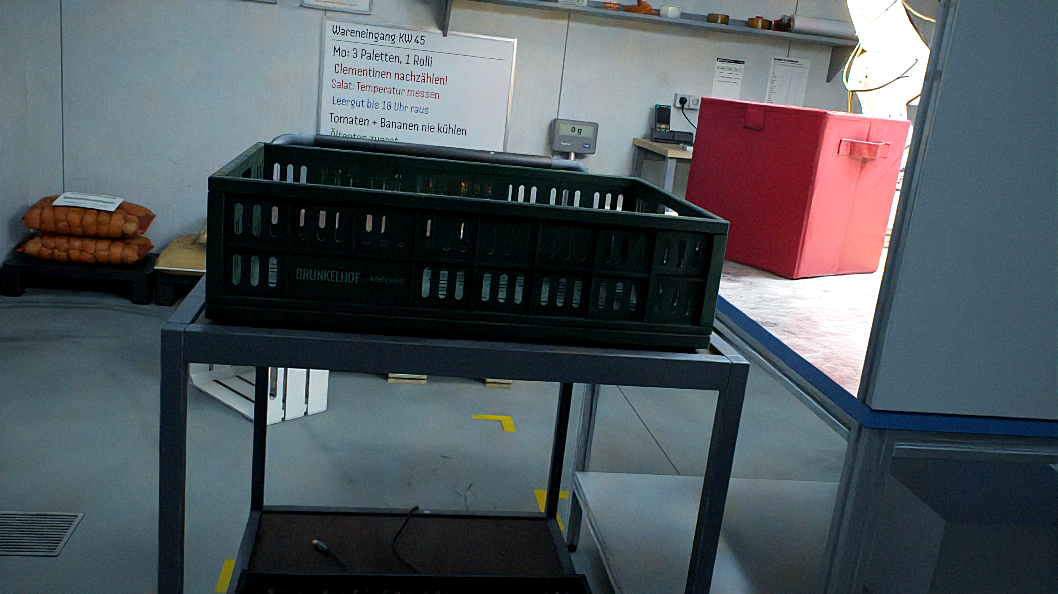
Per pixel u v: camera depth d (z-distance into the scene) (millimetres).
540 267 1070
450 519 2030
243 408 3011
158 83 4199
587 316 1093
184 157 4301
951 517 1675
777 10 4554
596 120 4557
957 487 1814
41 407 2868
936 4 4673
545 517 2076
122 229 3992
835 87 4704
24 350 3334
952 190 882
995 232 900
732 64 4586
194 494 2438
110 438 2709
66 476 2456
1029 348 939
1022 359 941
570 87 4495
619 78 4521
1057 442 993
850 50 4462
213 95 4249
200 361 991
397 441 2917
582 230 1074
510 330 1082
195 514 2338
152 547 2168
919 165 881
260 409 1905
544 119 4516
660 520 2095
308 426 2954
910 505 1770
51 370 3175
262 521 1932
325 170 3773
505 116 4479
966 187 883
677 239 1095
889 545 1830
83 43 4107
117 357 3369
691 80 4579
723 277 1508
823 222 1552
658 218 1074
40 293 4032
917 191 881
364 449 2831
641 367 1074
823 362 1082
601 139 4586
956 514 1690
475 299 1076
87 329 3635
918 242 891
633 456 3009
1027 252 910
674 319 1122
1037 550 1702
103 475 2485
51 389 3015
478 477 2729
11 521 2203
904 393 933
